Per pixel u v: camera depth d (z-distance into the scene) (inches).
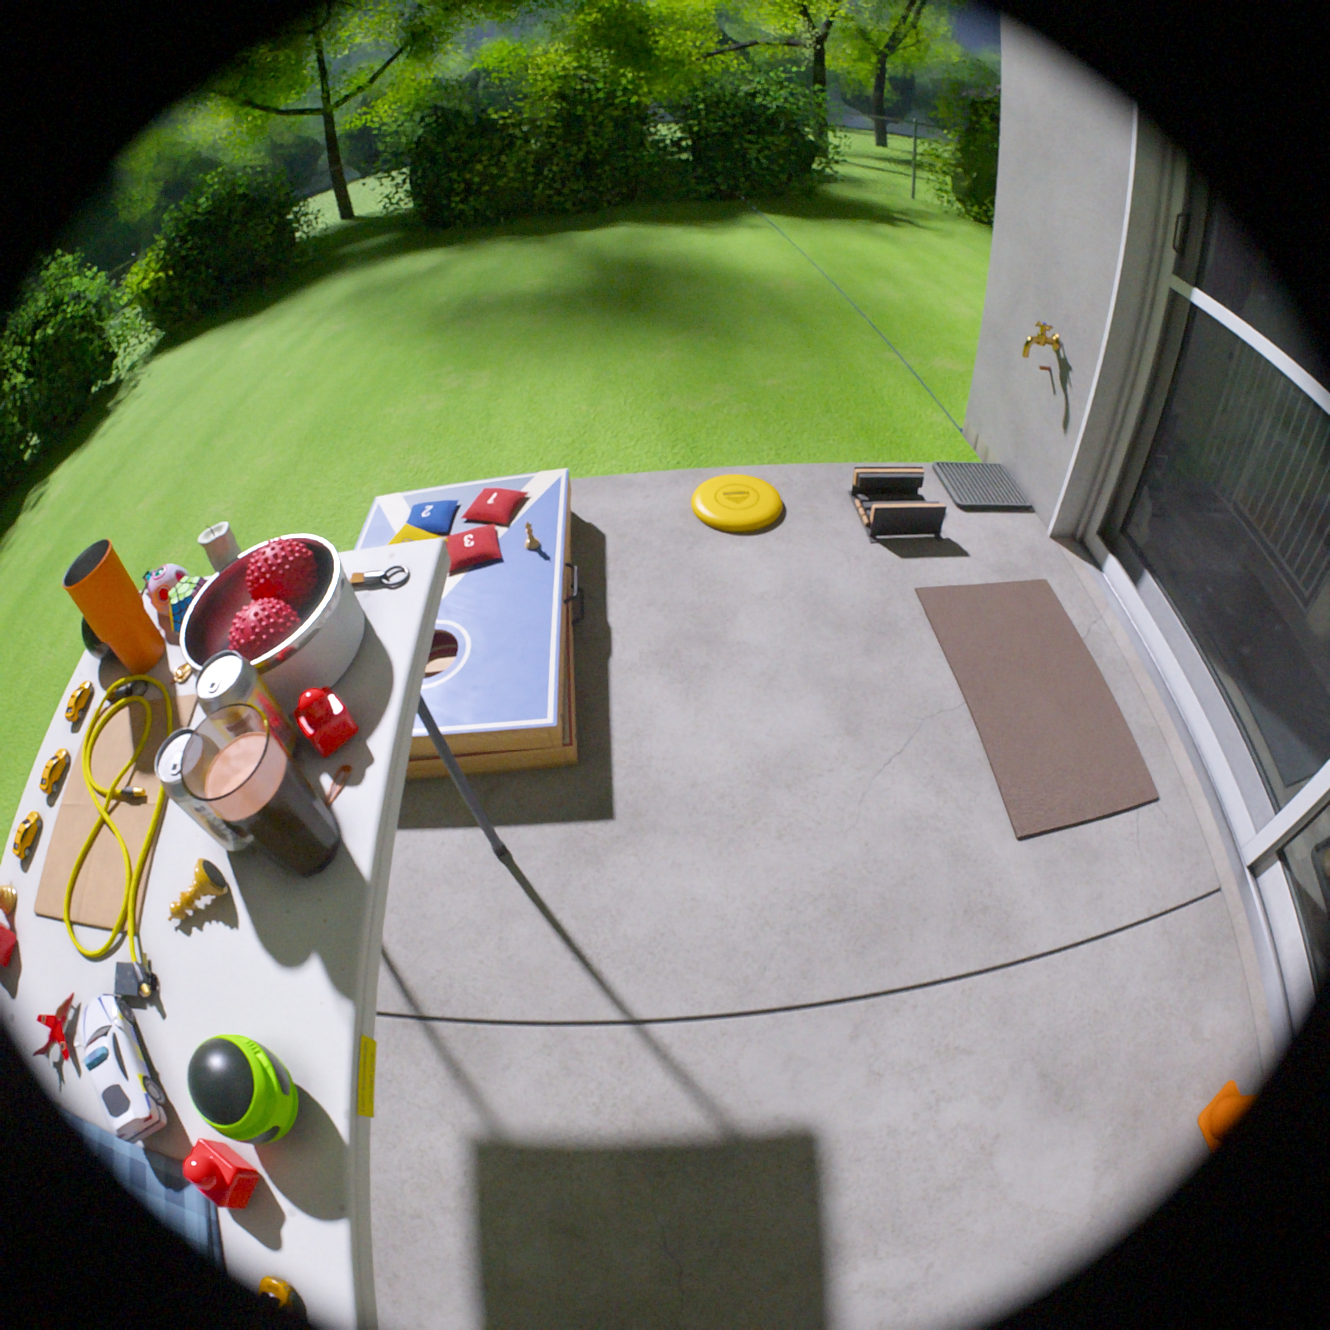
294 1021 16.50
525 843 52.28
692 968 44.86
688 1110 37.85
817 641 64.14
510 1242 31.13
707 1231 31.59
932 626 64.17
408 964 45.58
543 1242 31.24
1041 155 50.38
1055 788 50.86
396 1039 41.49
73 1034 14.65
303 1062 15.61
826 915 46.65
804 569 70.86
